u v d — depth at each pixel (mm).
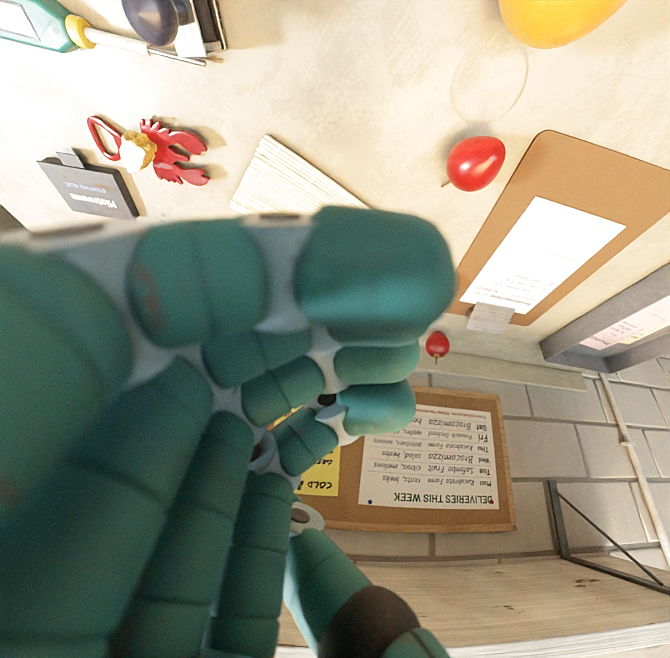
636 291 326
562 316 432
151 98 200
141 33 111
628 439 544
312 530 72
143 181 280
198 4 129
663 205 223
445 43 156
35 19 136
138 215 323
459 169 206
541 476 490
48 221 340
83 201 289
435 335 508
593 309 397
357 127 220
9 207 316
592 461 522
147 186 286
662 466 537
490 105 187
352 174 266
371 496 423
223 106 208
